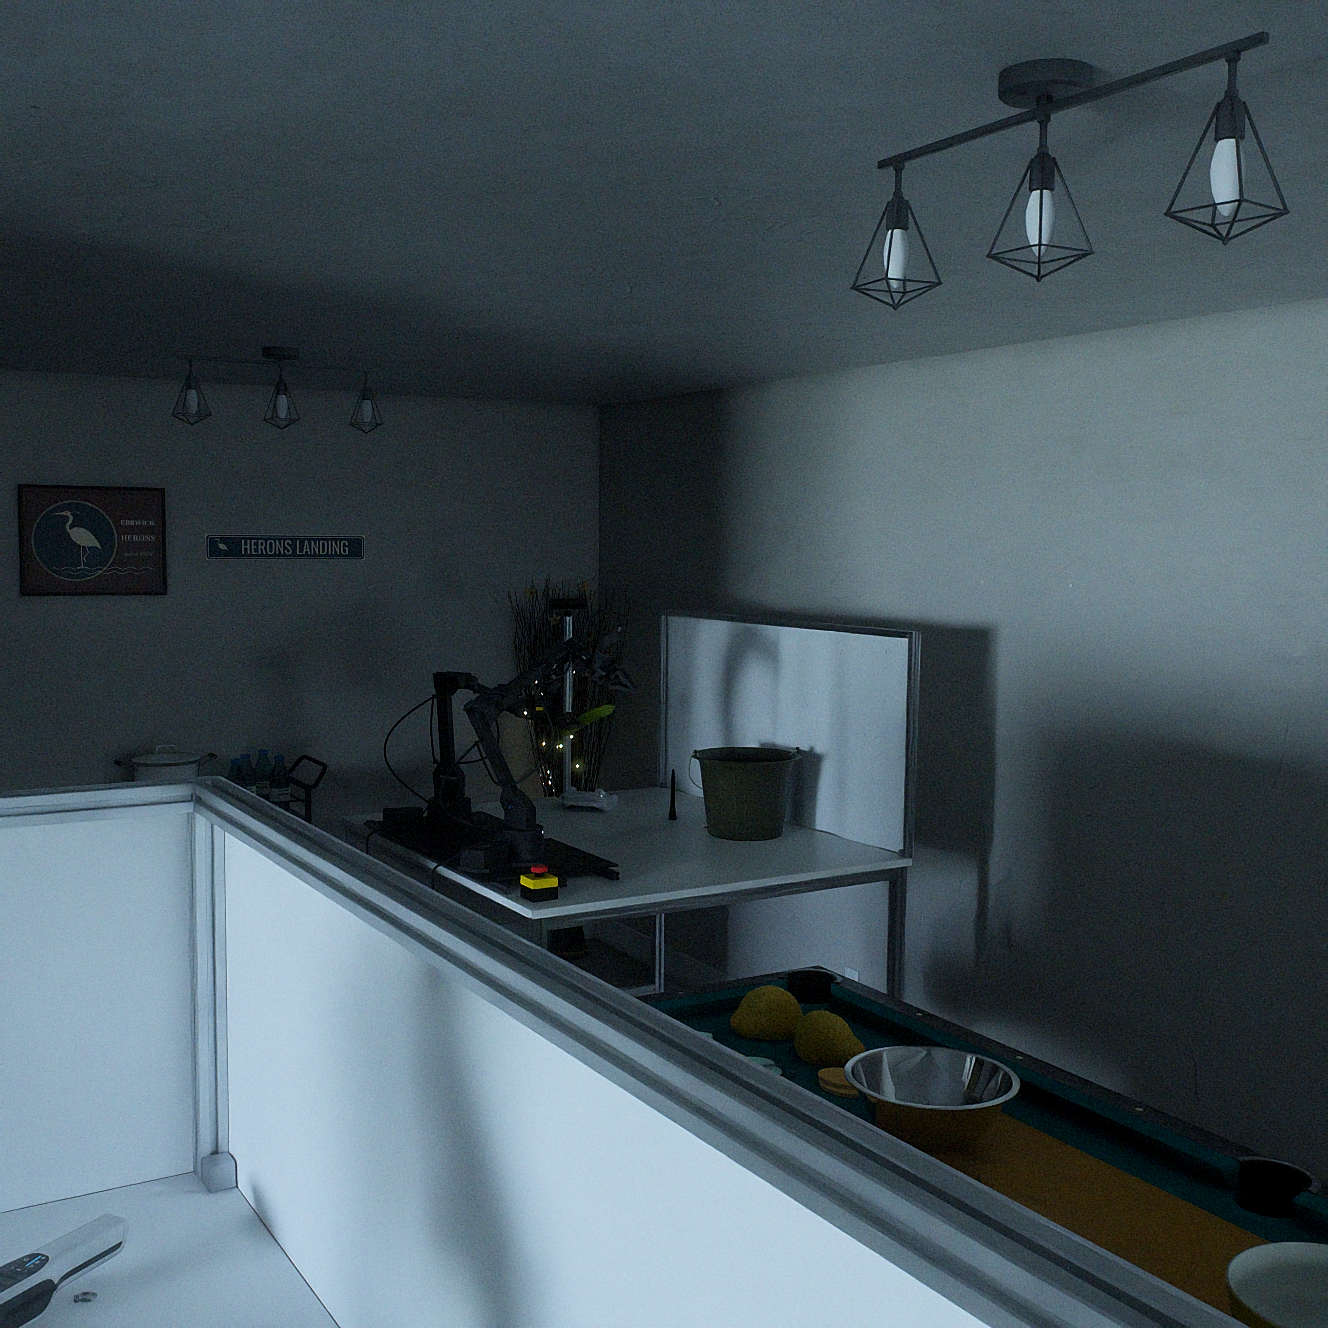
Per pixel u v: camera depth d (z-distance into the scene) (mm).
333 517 5760
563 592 6302
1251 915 3554
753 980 3286
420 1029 1393
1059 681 4070
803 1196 812
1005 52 1686
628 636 6171
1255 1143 3566
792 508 5130
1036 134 2024
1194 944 3703
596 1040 1029
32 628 5230
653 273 3121
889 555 4684
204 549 5516
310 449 5692
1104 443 3903
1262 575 3496
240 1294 1696
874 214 2533
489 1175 1269
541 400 6067
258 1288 1709
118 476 5339
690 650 4947
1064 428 4023
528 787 6288
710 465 5578
